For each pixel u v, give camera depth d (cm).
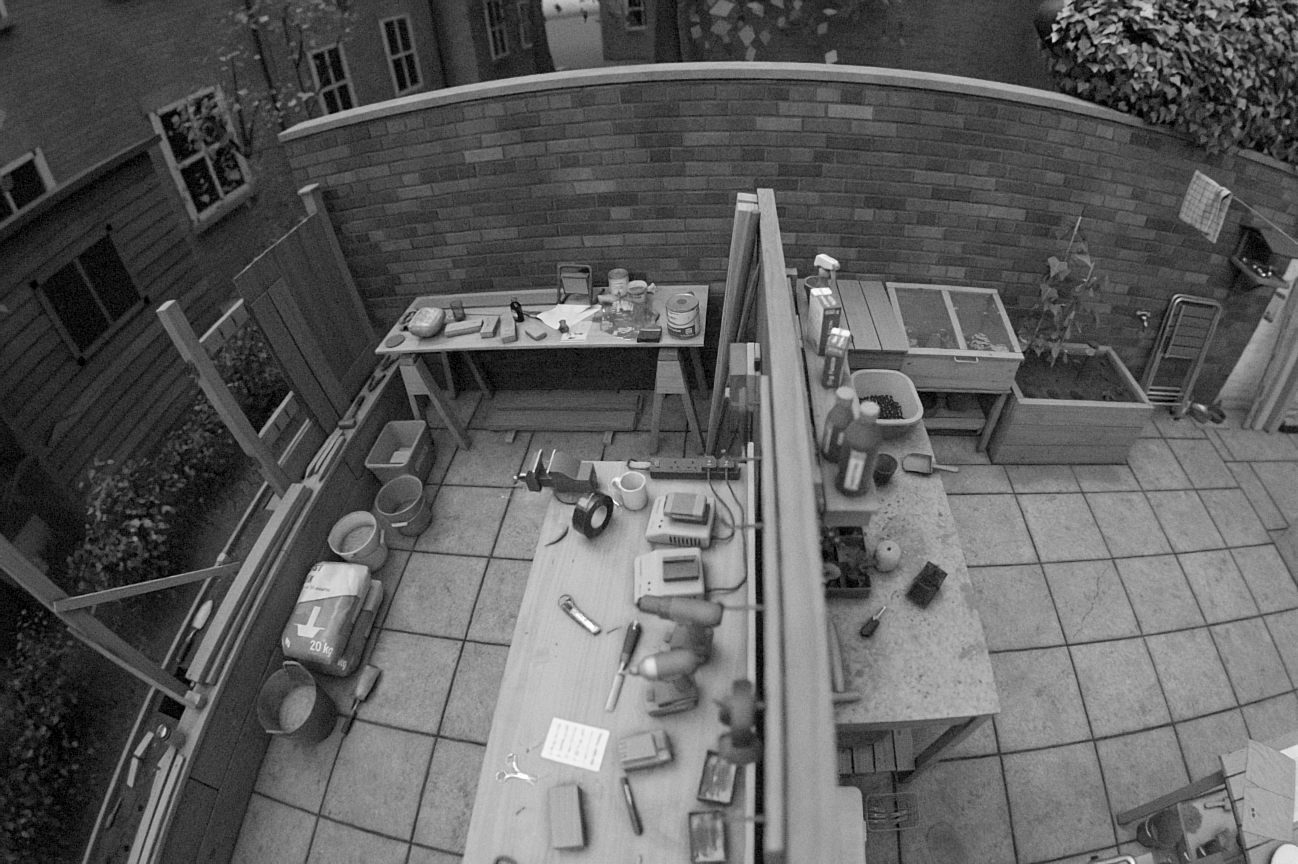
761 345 175.1
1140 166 227.0
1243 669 192.7
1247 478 278.7
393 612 242.4
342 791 179.2
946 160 243.0
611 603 150.9
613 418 325.0
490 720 207.1
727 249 286.2
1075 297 274.8
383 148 246.6
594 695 131.7
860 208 265.4
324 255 265.4
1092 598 233.4
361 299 313.1
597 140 247.1
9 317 172.3
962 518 274.0
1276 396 290.4
